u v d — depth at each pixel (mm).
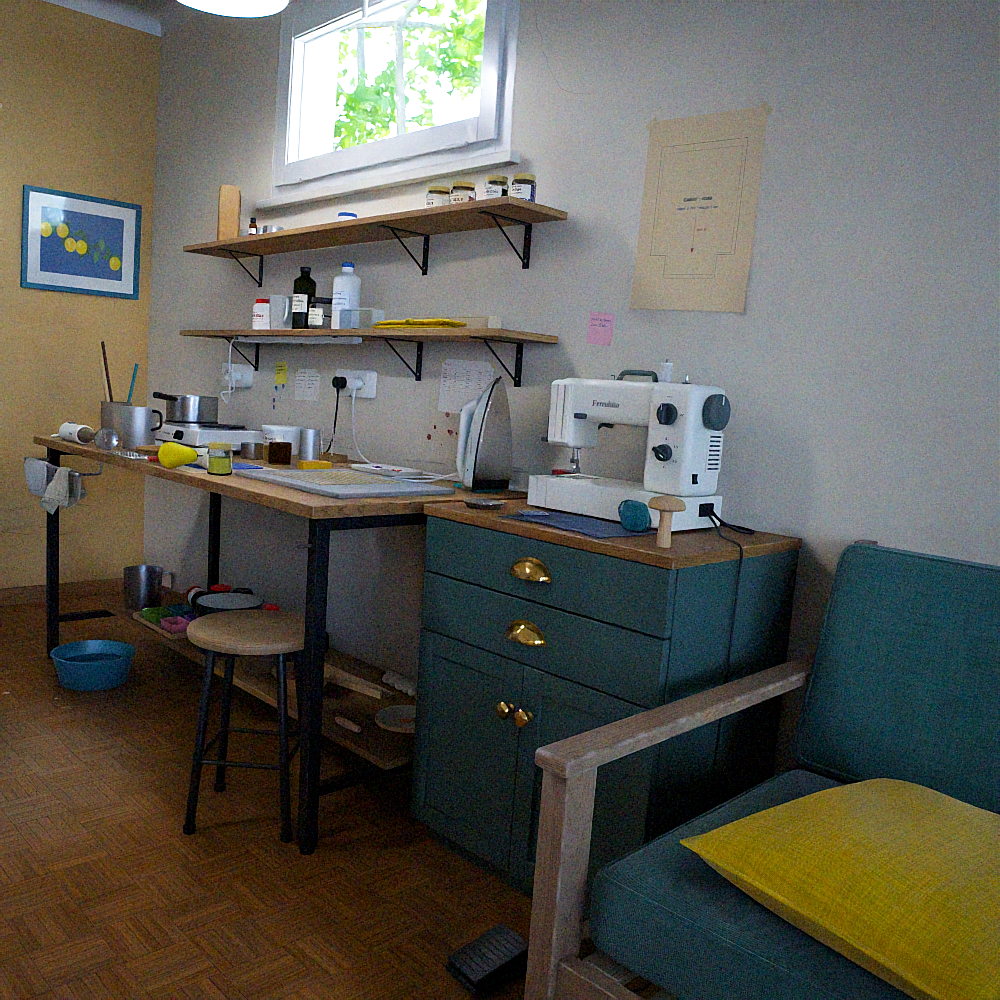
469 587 1802
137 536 3992
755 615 1678
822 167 1717
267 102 3146
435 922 1677
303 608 3085
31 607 3617
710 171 1893
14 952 1476
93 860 1790
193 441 2812
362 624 2843
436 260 2529
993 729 1315
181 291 3664
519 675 1711
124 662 2786
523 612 1698
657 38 1973
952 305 1558
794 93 1750
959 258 1545
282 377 3126
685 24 1920
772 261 1802
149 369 3909
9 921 1560
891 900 920
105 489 3862
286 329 2702
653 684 1490
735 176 1851
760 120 1804
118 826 1936
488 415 2136
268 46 3132
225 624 1984
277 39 3089
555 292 2218
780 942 1009
